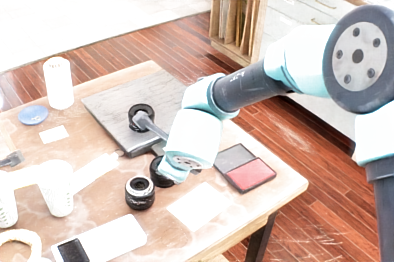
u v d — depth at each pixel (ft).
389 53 1.164
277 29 7.619
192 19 11.432
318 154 7.425
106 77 4.370
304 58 1.528
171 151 2.227
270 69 1.722
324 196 6.637
